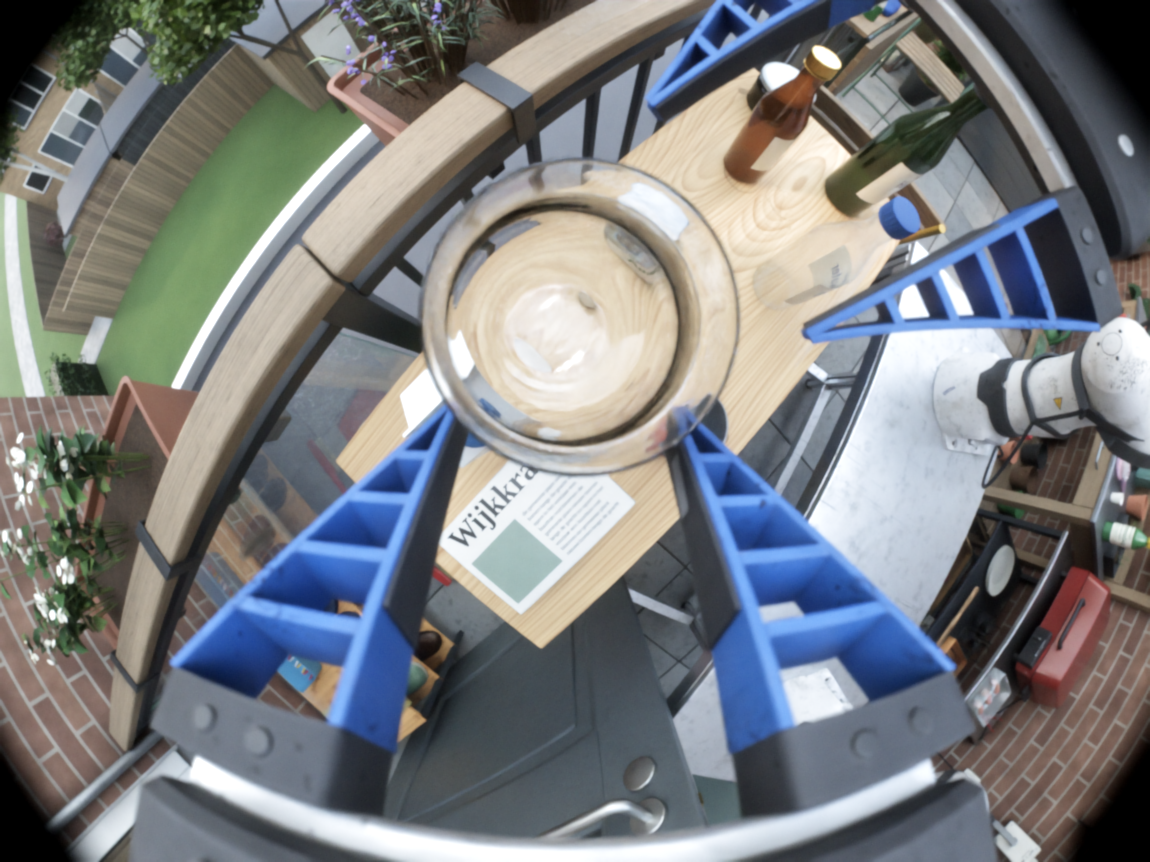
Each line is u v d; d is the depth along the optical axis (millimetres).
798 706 469
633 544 473
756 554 66
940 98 1218
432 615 1382
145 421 341
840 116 505
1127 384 143
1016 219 50
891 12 496
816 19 59
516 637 1156
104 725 316
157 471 346
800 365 462
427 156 272
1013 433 362
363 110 301
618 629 765
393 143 269
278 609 52
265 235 1234
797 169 442
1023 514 1134
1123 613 434
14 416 426
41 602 196
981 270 62
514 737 681
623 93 1308
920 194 497
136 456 320
